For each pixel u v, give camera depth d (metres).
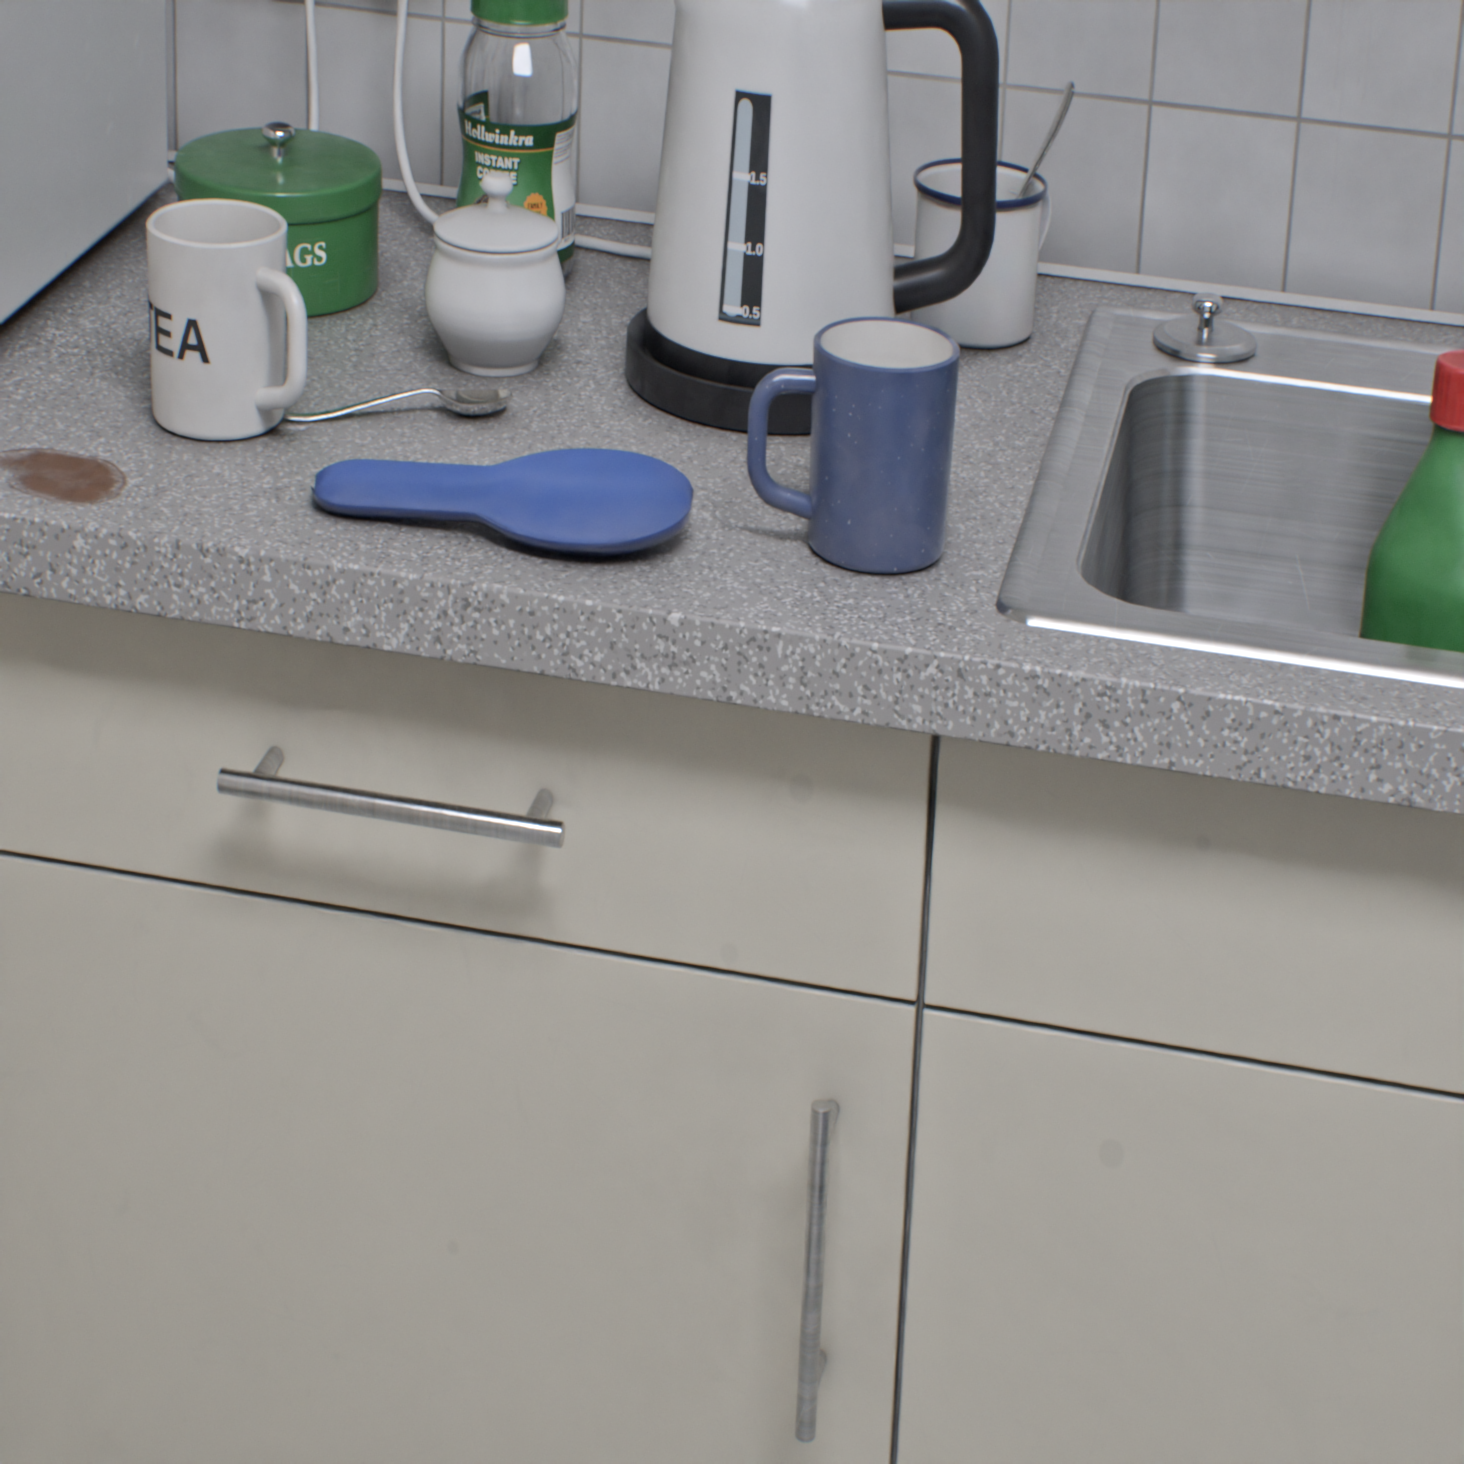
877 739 1.908
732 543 1.958
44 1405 2.148
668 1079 1.994
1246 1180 1.935
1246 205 2.363
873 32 2.093
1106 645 1.863
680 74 2.110
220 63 2.490
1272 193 2.357
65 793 2.025
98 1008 2.061
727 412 2.105
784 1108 1.984
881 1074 1.965
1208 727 1.823
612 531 1.945
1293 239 2.363
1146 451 2.246
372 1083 2.036
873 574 1.930
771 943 1.956
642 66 2.425
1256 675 1.840
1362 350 2.292
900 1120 1.970
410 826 1.984
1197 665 1.847
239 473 2.008
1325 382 2.234
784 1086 1.980
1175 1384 1.980
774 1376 2.034
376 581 1.901
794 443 2.098
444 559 1.916
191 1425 2.130
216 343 2.026
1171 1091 1.930
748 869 1.947
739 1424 2.048
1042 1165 1.959
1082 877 1.905
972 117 2.121
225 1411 2.122
